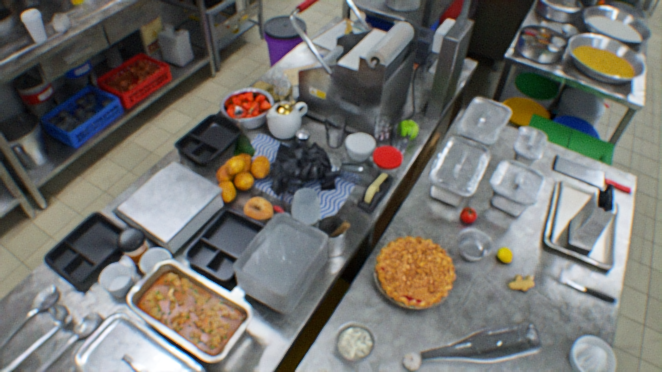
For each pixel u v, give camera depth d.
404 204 1.522
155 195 1.398
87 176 2.706
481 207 1.523
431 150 2.380
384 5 2.380
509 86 3.145
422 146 1.722
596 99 2.651
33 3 2.472
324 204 1.510
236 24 3.429
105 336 1.072
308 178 1.488
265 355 1.158
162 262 1.223
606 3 2.711
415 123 1.710
